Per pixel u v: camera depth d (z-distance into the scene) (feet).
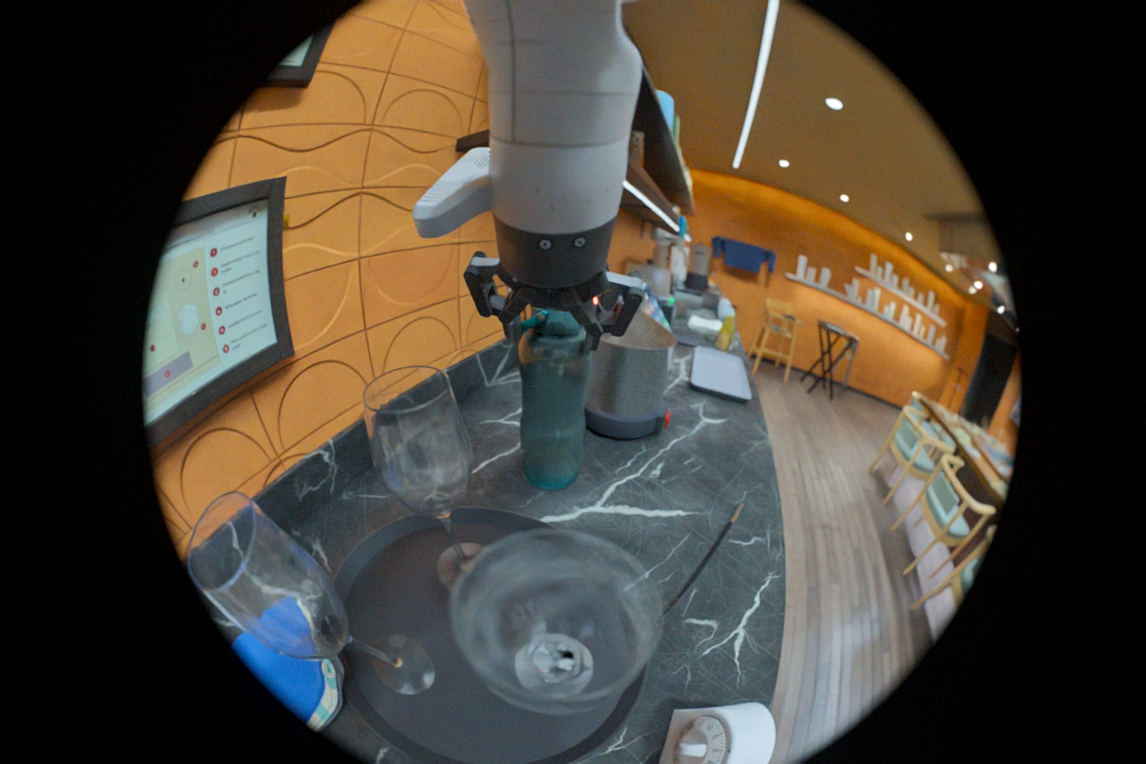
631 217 4.473
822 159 4.131
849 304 8.840
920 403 4.081
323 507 0.883
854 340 7.434
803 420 7.511
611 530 1.098
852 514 3.966
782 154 5.184
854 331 9.142
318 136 0.429
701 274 7.269
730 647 0.585
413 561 0.814
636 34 1.943
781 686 1.406
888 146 1.604
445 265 1.443
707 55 2.094
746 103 3.323
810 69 1.206
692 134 6.163
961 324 4.583
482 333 1.939
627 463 1.472
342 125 0.495
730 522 1.095
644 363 1.420
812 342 10.423
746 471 1.427
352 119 0.517
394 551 0.825
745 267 10.323
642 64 1.121
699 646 0.616
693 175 9.733
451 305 1.589
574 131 0.285
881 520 3.514
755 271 10.189
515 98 0.236
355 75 0.354
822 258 8.754
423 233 0.419
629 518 1.158
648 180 1.948
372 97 0.518
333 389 0.968
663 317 2.816
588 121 0.273
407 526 0.921
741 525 1.098
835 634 1.782
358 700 0.218
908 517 3.201
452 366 1.693
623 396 1.504
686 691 0.460
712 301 5.277
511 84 0.216
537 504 1.192
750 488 1.308
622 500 1.249
